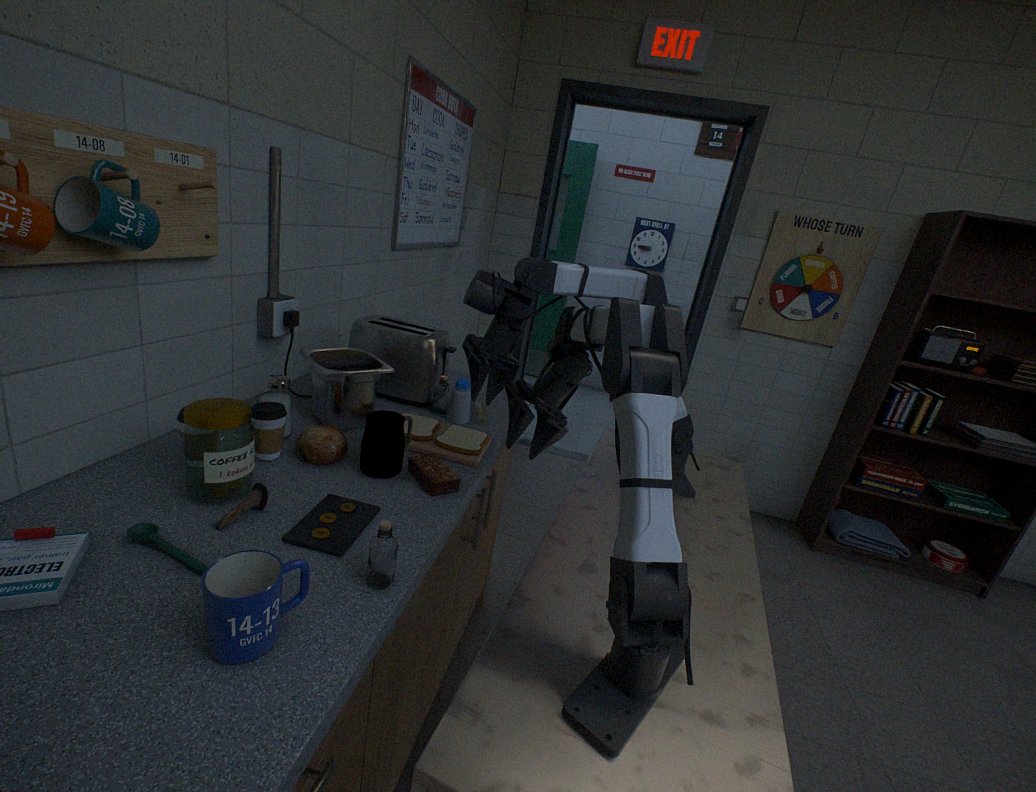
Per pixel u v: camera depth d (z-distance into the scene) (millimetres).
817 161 2480
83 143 721
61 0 677
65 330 782
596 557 805
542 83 2662
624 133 4192
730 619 723
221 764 472
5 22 627
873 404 2485
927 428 2458
